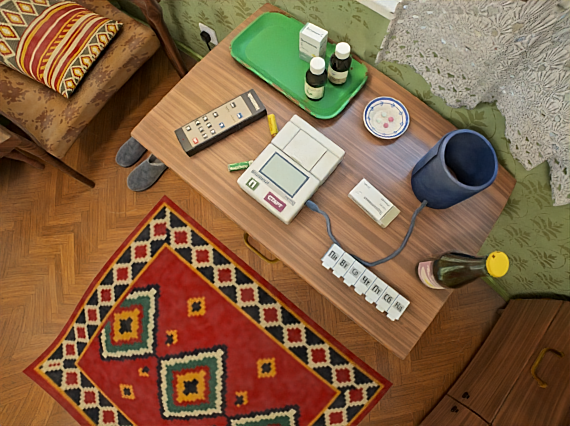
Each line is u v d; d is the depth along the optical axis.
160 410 1.180
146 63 1.492
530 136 0.372
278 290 1.283
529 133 0.375
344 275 0.568
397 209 0.588
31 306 1.262
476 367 1.026
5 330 1.244
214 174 0.624
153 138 0.639
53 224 1.338
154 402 1.187
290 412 1.187
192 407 1.188
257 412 1.187
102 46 0.973
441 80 0.417
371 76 0.664
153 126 0.644
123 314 1.260
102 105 1.089
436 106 0.709
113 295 1.275
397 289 0.580
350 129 0.641
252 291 1.278
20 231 1.331
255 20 0.671
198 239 1.319
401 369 1.221
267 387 1.207
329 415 1.184
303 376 1.215
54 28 0.928
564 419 0.672
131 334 1.244
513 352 0.874
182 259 1.303
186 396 1.197
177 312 1.263
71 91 0.942
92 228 1.334
